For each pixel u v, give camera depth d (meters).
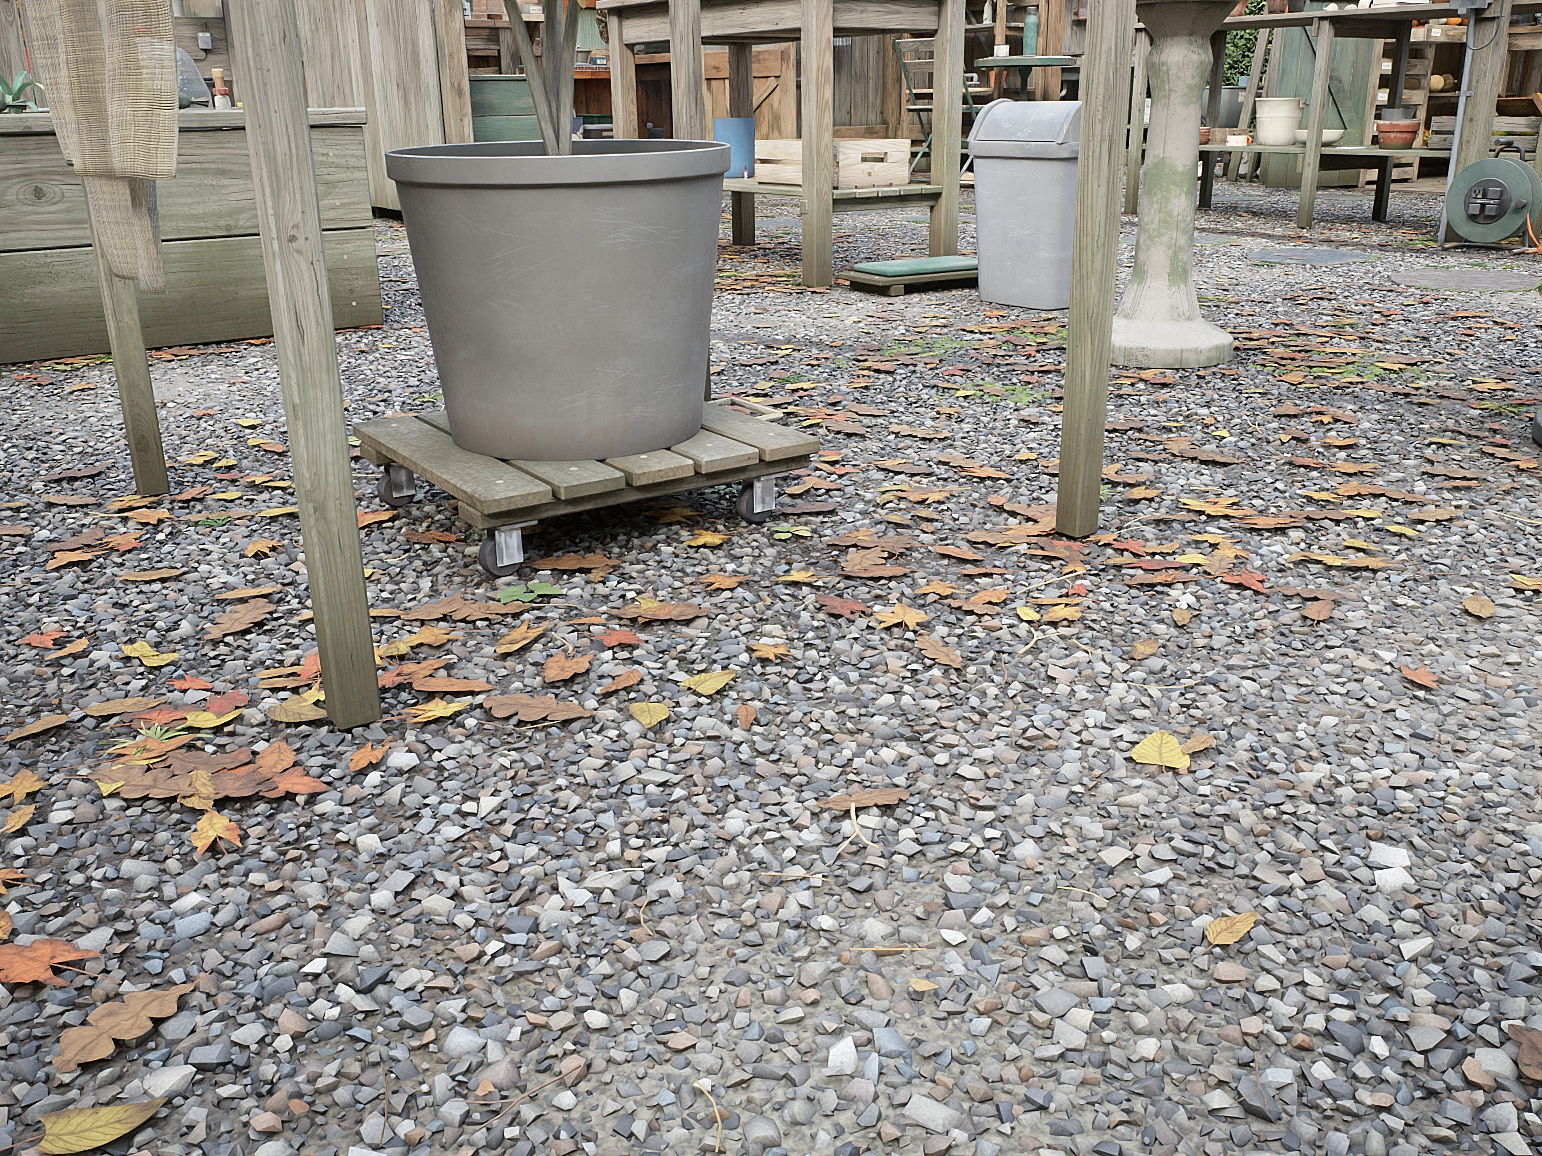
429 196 1.434
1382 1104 0.689
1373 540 1.566
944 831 0.960
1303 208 5.248
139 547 1.620
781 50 7.437
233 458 2.002
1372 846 0.930
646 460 1.527
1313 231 5.179
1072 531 1.578
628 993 0.785
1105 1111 0.691
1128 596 1.405
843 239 5.071
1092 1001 0.775
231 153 2.910
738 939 0.843
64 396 2.464
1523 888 0.873
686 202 1.470
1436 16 5.056
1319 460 1.901
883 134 8.756
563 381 1.485
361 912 0.870
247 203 2.957
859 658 1.257
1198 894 0.883
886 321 3.171
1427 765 1.042
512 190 1.389
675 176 1.433
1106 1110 0.691
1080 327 1.502
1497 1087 0.705
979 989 0.789
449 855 0.945
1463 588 1.404
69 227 2.774
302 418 1.024
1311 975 0.790
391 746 1.097
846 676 1.225
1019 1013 0.768
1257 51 7.851
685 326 1.538
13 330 2.767
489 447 1.548
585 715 1.133
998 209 3.312
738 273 4.123
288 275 0.989
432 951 0.837
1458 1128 0.679
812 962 0.808
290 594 1.451
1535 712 1.130
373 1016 0.778
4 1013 0.777
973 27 7.500
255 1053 0.745
